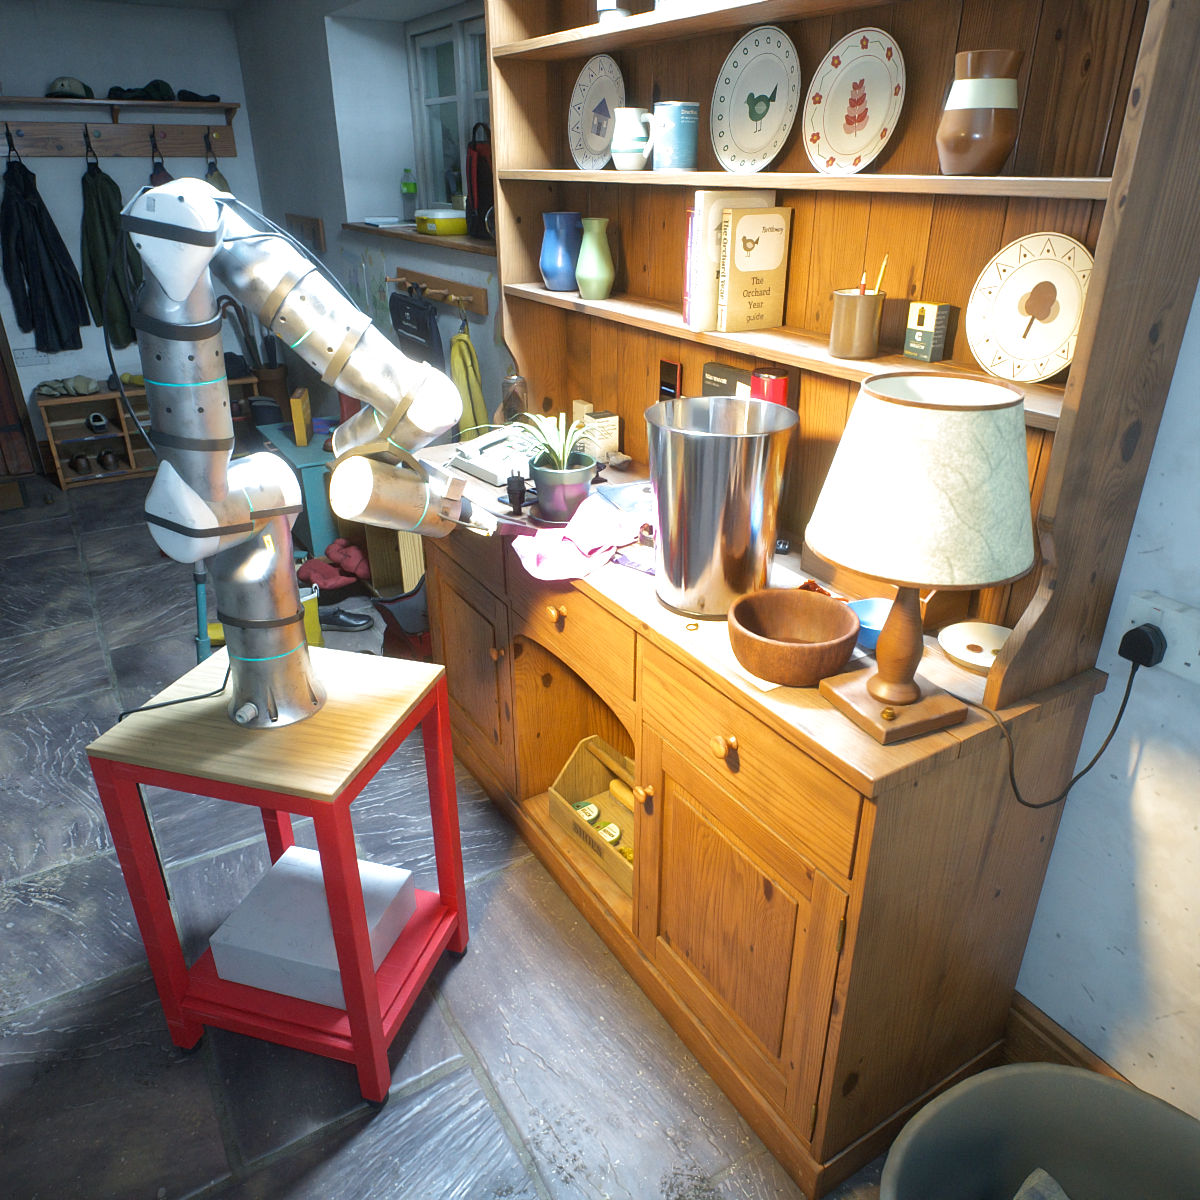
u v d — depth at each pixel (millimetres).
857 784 1123
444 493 1452
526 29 2079
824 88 1483
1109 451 1143
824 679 1260
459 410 1378
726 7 1412
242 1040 1762
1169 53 924
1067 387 1078
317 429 4046
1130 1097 1386
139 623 3354
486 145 2836
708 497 1369
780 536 1810
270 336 5071
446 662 2536
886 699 1198
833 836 1227
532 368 2404
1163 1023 1408
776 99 1582
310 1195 1498
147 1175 1527
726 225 1567
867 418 1036
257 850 2247
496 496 2027
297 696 1496
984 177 1114
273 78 4279
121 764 1430
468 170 2893
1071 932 1516
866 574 1041
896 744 1164
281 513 1388
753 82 1624
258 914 1720
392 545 3414
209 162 4772
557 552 1708
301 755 1415
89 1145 1573
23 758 2593
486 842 2273
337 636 3260
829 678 1262
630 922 1893
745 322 1651
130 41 4458
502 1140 1582
